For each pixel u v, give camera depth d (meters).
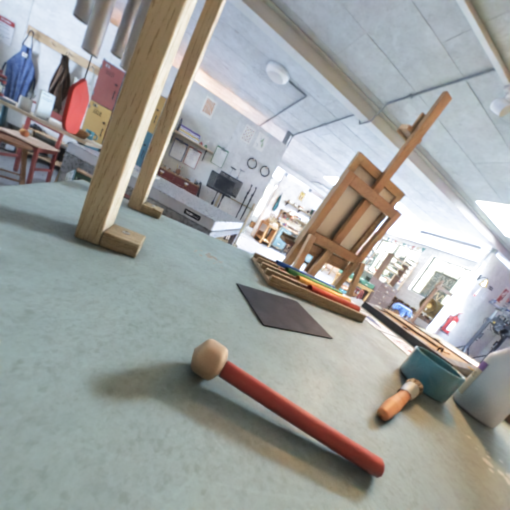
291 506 0.102
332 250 1.180
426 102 2.048
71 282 0.167
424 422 0.235
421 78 1.842
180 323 0.188
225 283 0.321
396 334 0.583
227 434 0.120
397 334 0.589
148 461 0.092
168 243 0.355
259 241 7.713
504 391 0.295
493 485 0.189
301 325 0.311
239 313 0.258
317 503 0.109
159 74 0.199
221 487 0.096
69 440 0.085
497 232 3.779
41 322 0.125
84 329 0.135
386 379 0.290
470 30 1.340
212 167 4.222
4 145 3.026
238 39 2.547
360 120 2.566
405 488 0.143
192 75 0.382
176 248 0.352
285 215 7.789
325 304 0.466
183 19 0.197
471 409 0.314
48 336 0.119
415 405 0.261
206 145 3.927
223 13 2.269
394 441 0.182
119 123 0.203
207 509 0.087
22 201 0.240
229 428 0.124
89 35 0.225
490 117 1.836
